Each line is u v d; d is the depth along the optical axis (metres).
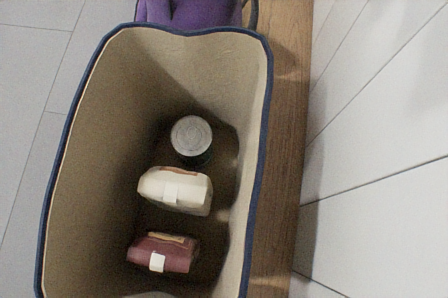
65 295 0.289
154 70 0.434
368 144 0.313
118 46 0.352
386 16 0.304
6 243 0.980
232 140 0.608
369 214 0.285
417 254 0.200
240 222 0.329
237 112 0.518
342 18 0.461
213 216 0.568
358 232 0.302
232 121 0.565
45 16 1.243
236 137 0.610
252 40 0.328
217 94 0.475
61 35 1.214
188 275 0.538
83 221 0.346
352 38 0.405
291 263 0.547
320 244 0.413
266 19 0.695
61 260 0.298
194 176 0.416
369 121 0.318
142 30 0.347
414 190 0.217
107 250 0.433
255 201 0.284
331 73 0.489
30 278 0.950
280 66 0.660
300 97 0.639
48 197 0.275
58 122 1.104
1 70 1.169
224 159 0.598
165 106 0.547
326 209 0.415
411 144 0.231
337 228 0.362
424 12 0.235
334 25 0.503
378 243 0.257
